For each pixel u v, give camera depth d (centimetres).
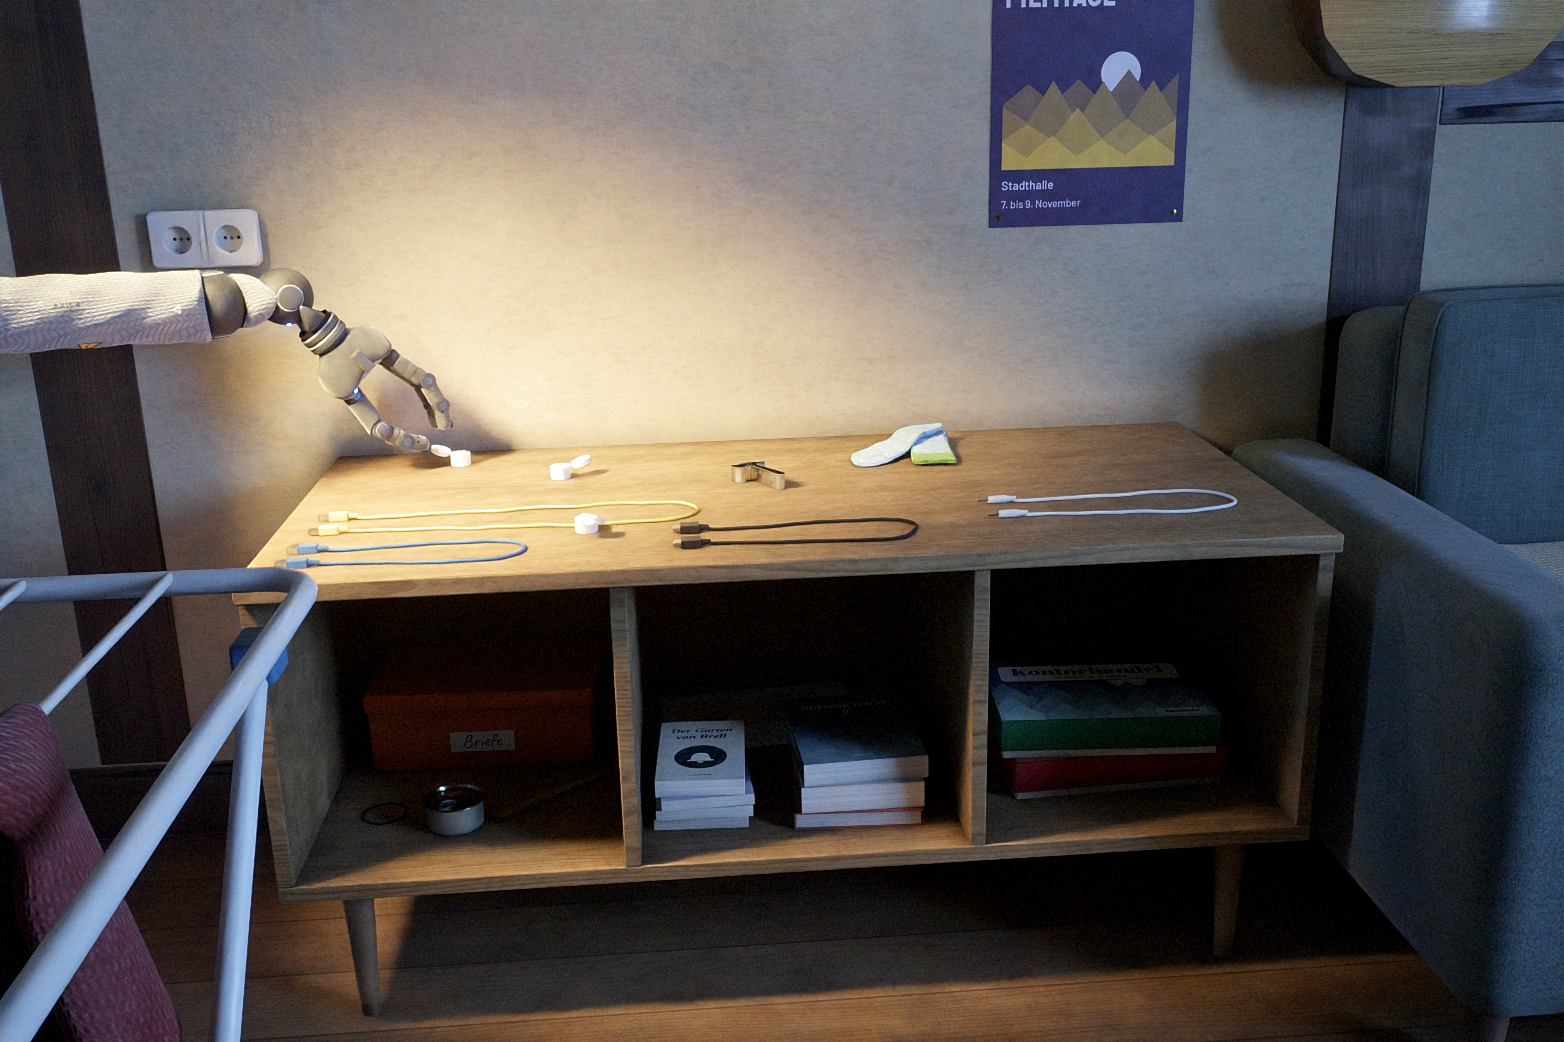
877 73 216.1
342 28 208.4
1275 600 194.9
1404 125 224.4
